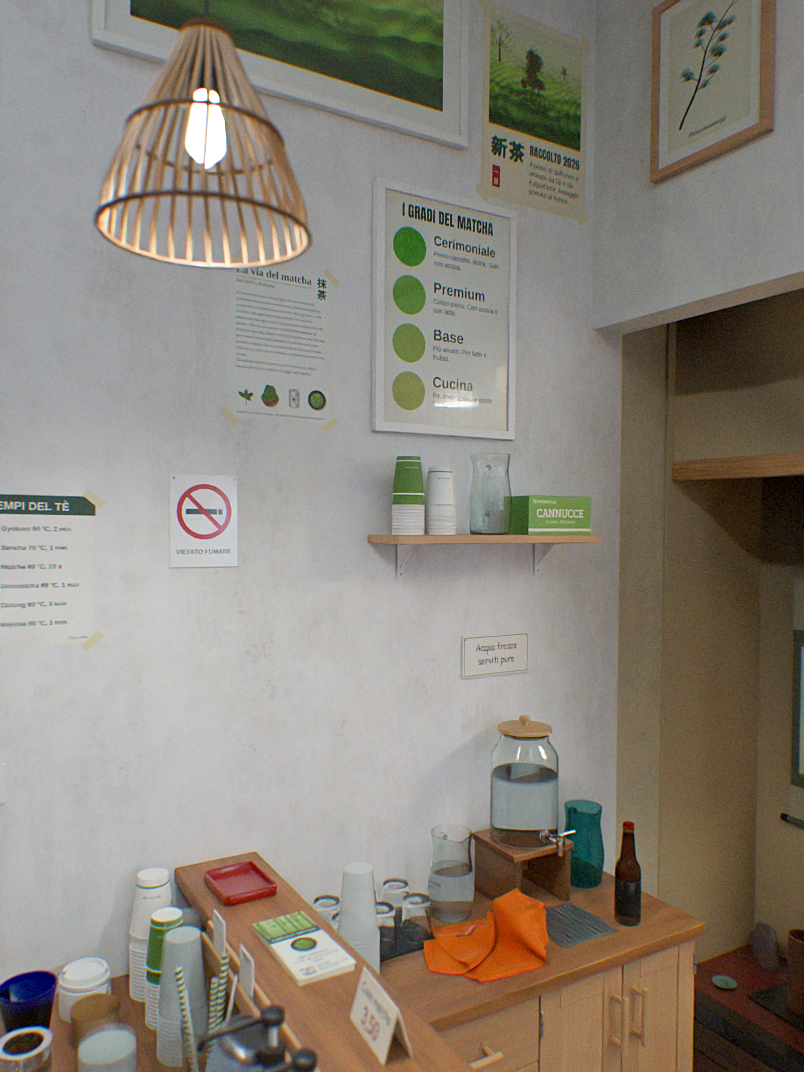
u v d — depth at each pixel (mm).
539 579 2251
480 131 2116
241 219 1165
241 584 1820
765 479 2689
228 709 1812
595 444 2343
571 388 2293
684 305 2058
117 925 1703
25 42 1576
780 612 2645
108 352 1666
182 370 1743
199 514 1765
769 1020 2305
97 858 1679
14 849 1600
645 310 2153
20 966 1611
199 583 1773
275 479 1855
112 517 1678
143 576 1712
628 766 2441
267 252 1832
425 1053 1149
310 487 1899
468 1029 1630
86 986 1548
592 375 2331
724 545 2614
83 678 1657
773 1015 2328
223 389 1789
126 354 1684
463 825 2142
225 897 1579
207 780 1792
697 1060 2389
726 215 1935
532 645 2244
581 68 2282
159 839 1742
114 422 1675
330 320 1914
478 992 1655
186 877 1709
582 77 2285
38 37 1587
